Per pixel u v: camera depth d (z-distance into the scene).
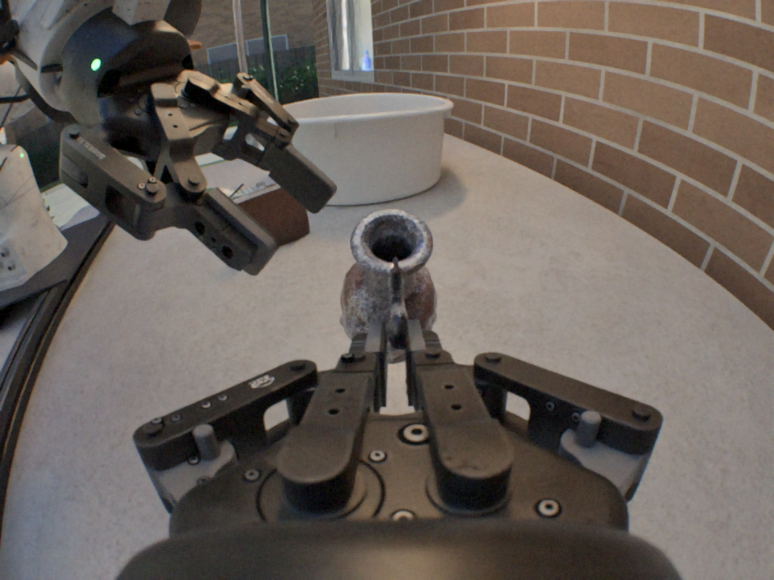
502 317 0.366
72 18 0.089
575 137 0.724
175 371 0.318
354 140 0.531
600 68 0.570
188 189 0.119
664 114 0.470
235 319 0.381
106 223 0.606
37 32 0.082
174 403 0.286
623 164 0.616
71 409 0.266
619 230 0.526
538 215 0.567
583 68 0.614
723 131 0.359
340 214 0.587
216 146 0.166
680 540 0.150
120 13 0.101
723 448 0.196
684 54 0.365
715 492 0.168
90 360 0.325
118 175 0.100
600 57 0.556
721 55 0.292
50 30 0.084
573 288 0.400
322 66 3.066
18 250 0.382
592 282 0.409
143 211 0.108
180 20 0.209
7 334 0.359
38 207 0.413
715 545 0.132
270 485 0.055
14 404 0.238
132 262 0.507
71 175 0.099
